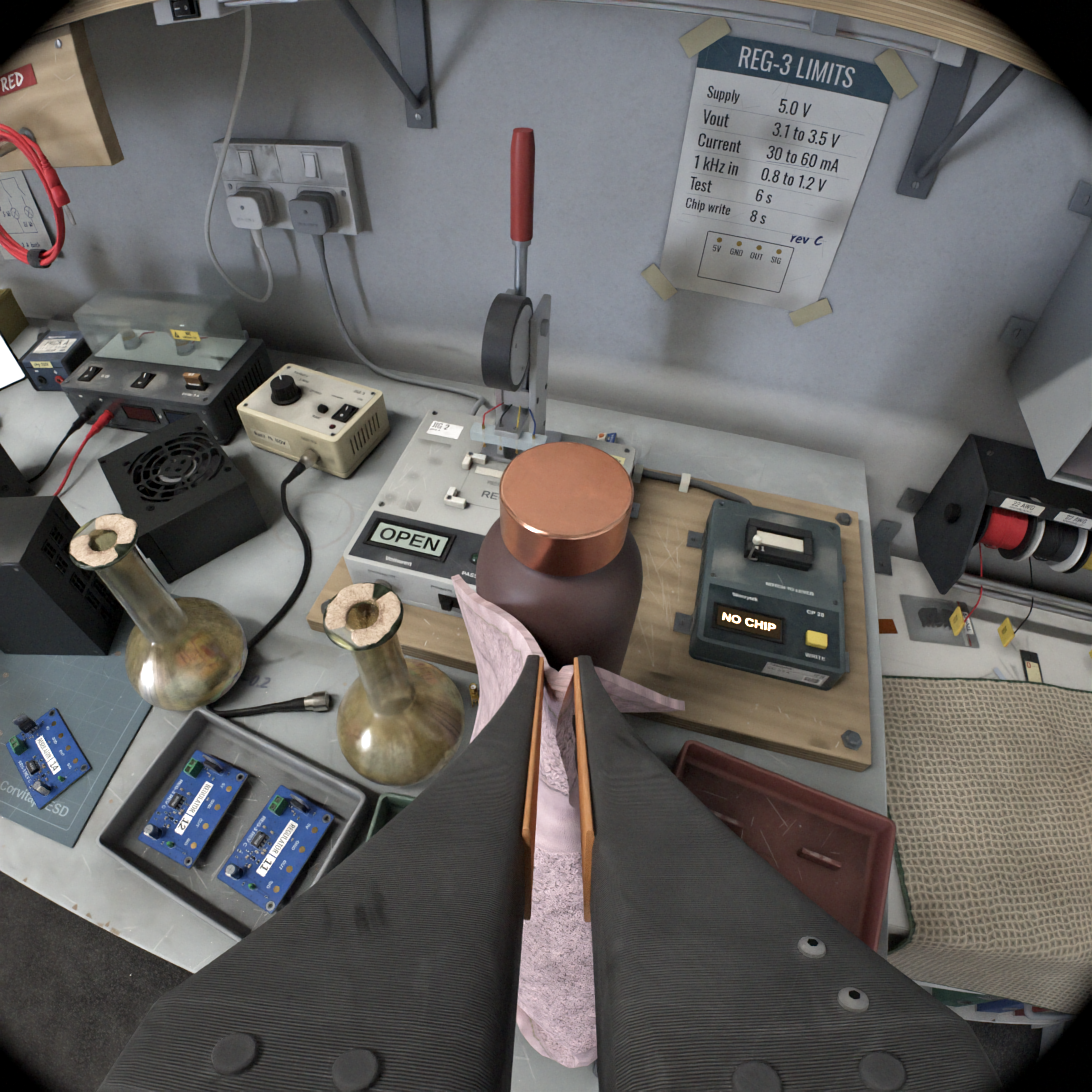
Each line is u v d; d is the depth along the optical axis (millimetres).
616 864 83
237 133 569
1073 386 429
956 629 611
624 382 677
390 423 668
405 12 450
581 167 519
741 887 76
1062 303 455
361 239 630
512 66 470
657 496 579
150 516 497
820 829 408
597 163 513
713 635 453
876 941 343
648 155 497
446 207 580
